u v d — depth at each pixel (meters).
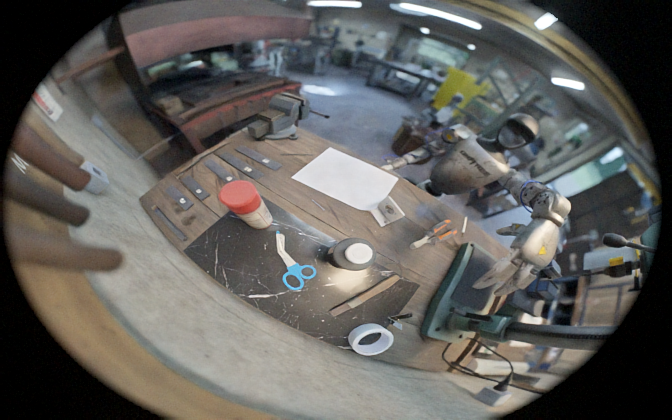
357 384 0.144
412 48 4.136
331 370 0.181
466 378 0.191
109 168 0.336
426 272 0.439
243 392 0.060
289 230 0.445
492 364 0.212
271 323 0.309
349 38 3.129
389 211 0.522
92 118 0.317
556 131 2.073
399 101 2.914
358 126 2.119
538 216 0.162
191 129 0.796
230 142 0.569
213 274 0.351
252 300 0.337
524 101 0.996
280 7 0.374
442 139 0.560
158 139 1.281
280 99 0.504
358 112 2.333
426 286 0.416
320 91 2.599
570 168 1.689
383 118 2.359
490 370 0.189
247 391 0.064
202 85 1.005
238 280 0.357
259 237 0.422
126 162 0.577
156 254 0.260
